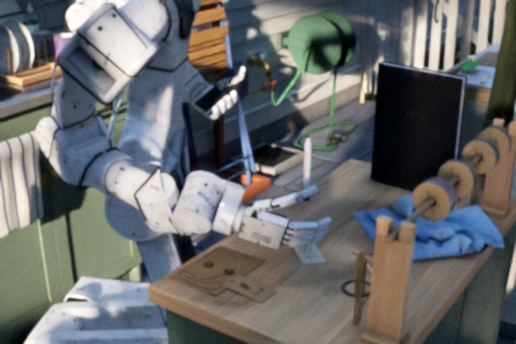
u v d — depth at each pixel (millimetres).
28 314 2302
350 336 1150
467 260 1382
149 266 1709
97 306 1936
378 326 1130
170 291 1278
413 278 1321
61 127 1416
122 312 1922
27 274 2271
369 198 1659
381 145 1708
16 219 2093
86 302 1969
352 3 4838
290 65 4346
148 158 1535
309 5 4361
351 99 5135
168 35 1436
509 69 2346
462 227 1448
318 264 1372
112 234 2581
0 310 2202
